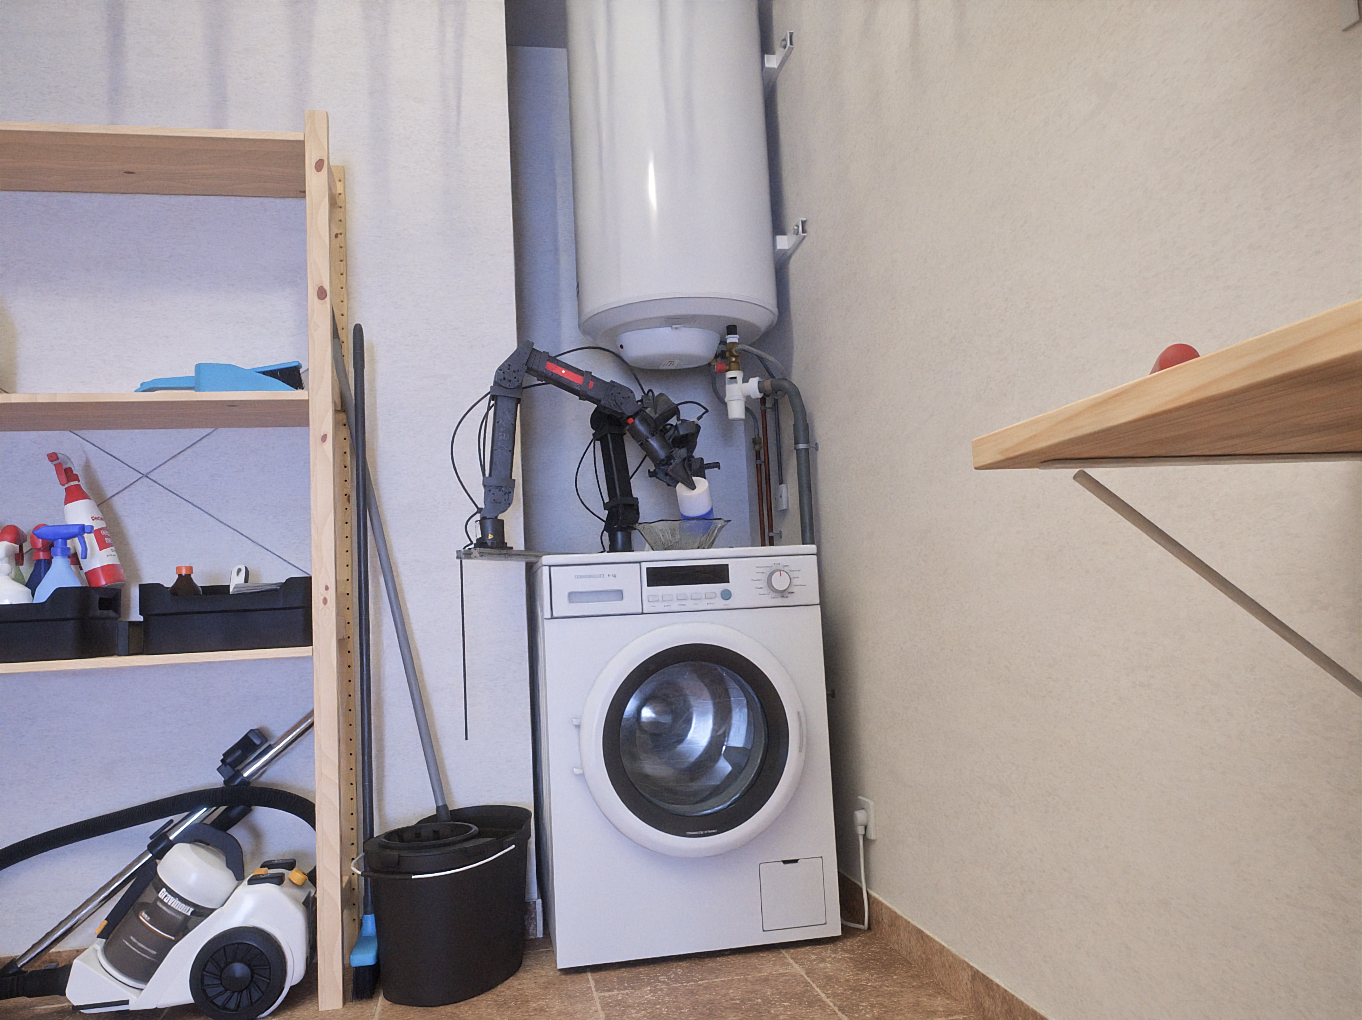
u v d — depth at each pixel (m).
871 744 2.253
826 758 2.214
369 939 2.087
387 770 2.321
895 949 2.127
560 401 3.134
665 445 2.296
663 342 2.624
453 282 2.468
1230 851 1.174
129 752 2.225
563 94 3.242
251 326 2.369
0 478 2.236
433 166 2.490
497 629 2.400
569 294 3.176
